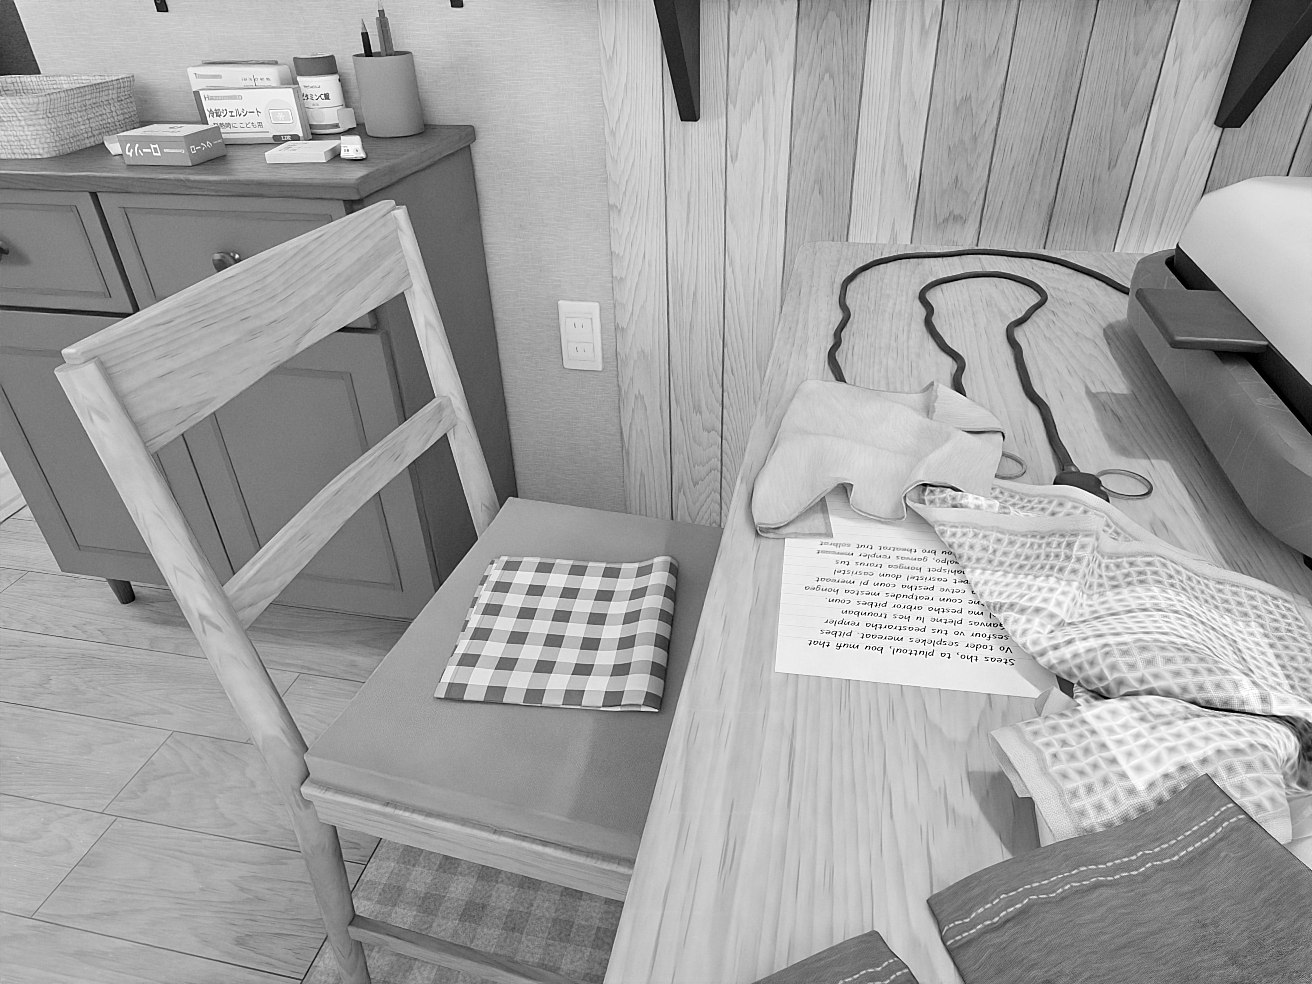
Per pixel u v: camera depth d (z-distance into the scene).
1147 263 0.665
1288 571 0.449
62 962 1.016
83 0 1.308
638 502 1.583
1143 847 0.290
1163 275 0.641
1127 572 0.417
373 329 1.108
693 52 1.117
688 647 0.794
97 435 0.557
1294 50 0.930
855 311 0.774
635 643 0.781
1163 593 0.401
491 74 1.238
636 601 0.835
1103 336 0.713
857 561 0.464
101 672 1.427
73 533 1.427
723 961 0.285
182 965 1.010
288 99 1.149
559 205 1.320
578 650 0.786
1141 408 0.604
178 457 1.282
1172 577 0.412
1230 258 0.565
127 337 0.576
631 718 0.723
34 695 1.386
